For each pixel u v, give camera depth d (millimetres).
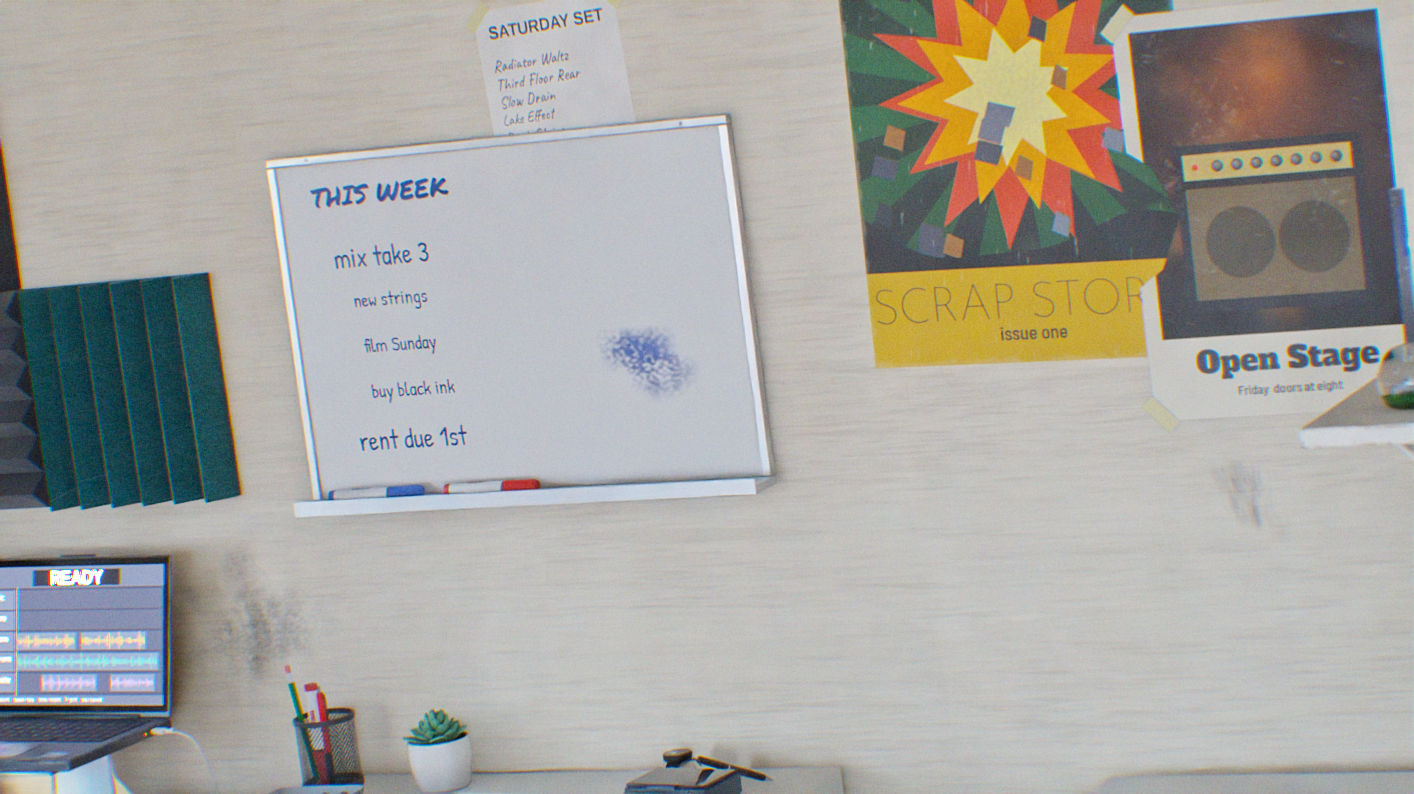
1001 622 4668
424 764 4895
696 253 4738
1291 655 4520
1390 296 4390
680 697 4872
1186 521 4545
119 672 5080
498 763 5003
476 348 4892
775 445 4753
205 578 5143
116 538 5192
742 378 4742
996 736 4698
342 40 4908
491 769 5009
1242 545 4521
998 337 4602
